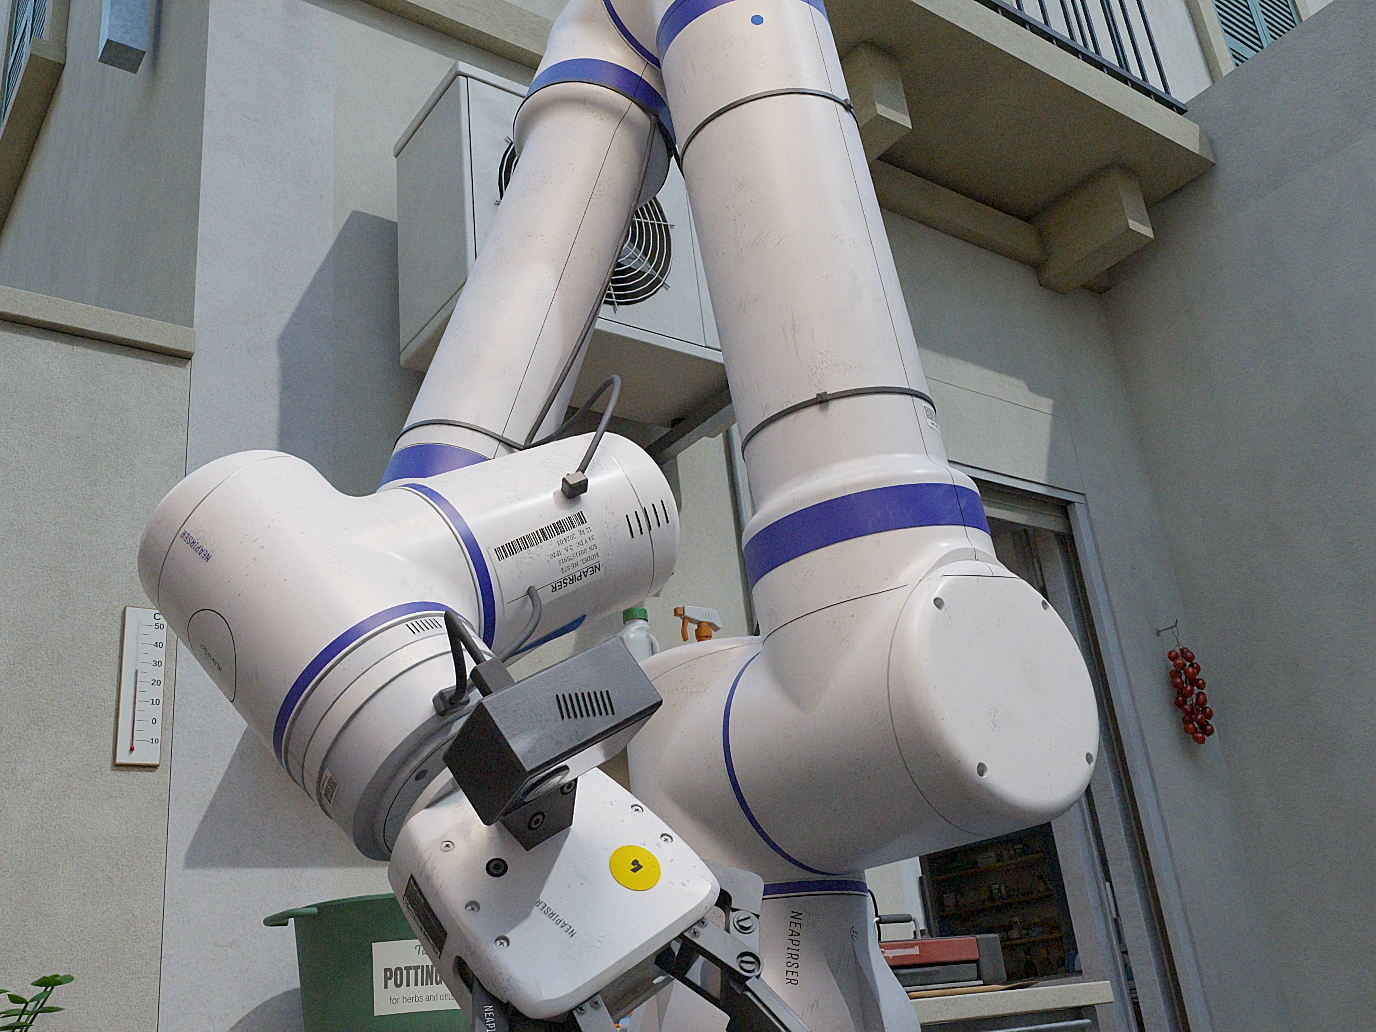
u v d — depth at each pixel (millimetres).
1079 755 747
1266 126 3819
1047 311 3974
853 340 821
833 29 3212
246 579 559
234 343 2269
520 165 984
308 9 2659
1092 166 3848
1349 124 3610
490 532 616
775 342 832
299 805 2032
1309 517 3532
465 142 2280
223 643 558
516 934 469
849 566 760
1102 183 3862
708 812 839
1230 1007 3228
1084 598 3641
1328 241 3608
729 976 491
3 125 4332
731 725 822
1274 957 3417
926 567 751
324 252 2456
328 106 2595
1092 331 4094
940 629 718
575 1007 460
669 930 489
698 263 2531
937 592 730
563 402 885
